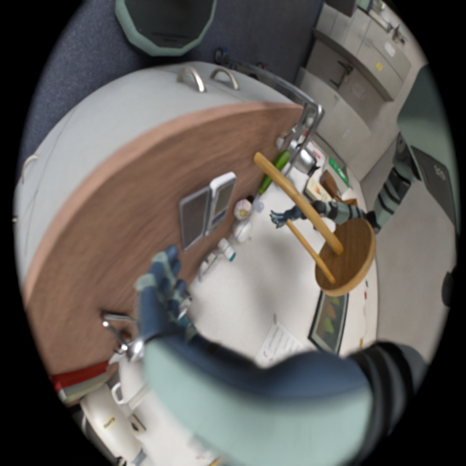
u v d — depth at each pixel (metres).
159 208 0.106
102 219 0.053
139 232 0.095
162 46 0.253
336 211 0.368
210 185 0.165
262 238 0.597
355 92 1.160
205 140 0.110
